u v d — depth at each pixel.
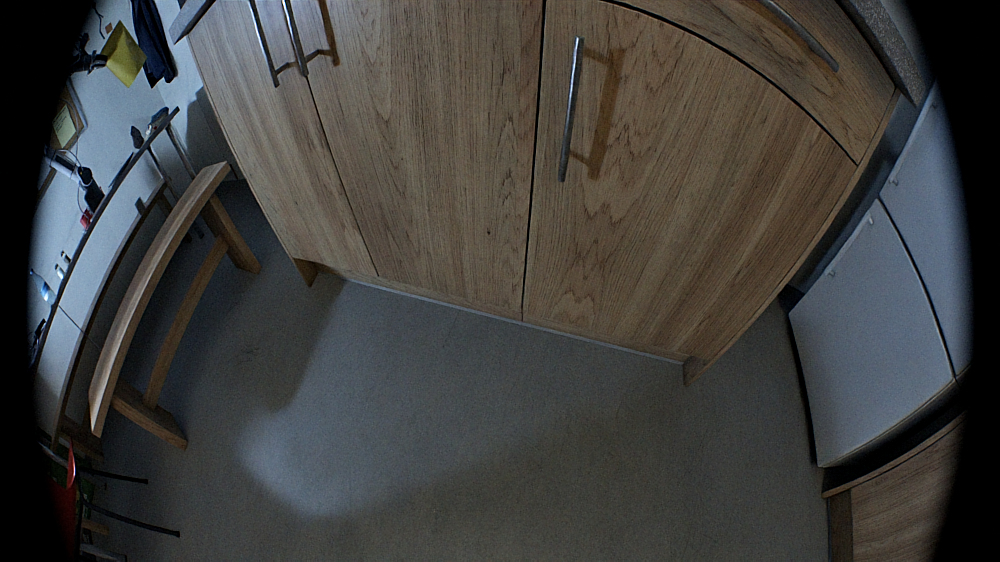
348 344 0.829
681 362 0.783
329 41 0.301
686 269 0.459
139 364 0.711
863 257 0.390
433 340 0.839
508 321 0.868
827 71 0.125
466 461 0.680
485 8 0.260
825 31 0.097
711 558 0.513
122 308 0.358
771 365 0.770
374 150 0.450
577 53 0.246
